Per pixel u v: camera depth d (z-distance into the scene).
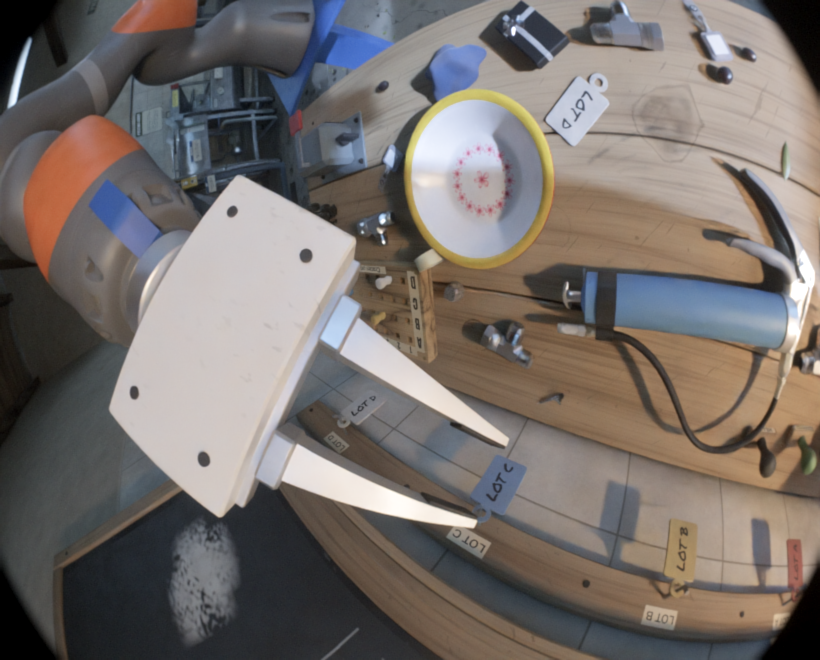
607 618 0.121
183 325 0.089
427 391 0.127
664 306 0.186
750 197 0.091
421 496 0.129
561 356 0.347
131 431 0.071
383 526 0.302
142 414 0.075
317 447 0.119
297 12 0.328
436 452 0.405
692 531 0.129
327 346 0.113
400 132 0.384
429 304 0.469
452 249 0.361
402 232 0.467
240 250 0.102
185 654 0.085
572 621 0.146
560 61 0.191
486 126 0.281
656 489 0.234
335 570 0.229
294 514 0.296
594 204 0.246
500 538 0.244
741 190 0.099
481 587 0.213
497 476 0.294
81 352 1.309
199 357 0.089
